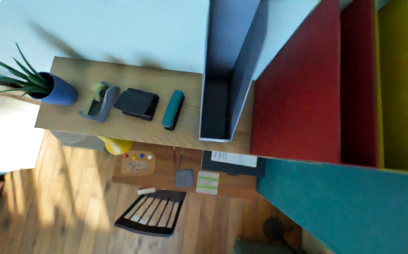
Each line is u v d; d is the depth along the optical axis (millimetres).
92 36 403
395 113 199
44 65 627
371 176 371
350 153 203
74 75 524
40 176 1731
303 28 273
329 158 184
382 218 339
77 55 512
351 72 216
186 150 1032
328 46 208
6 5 334
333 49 199
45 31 407
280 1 251
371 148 179
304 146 231
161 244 1632
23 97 1595
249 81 260
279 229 1633
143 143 1039
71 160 1756
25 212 1675
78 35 406
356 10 221
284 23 291
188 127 499
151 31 357
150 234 840
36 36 434
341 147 217
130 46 425
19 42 477
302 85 255
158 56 457
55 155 1764
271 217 1676
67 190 1709
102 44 432
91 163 1752
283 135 295
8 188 1711
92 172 1738
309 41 251
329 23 212
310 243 1530
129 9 304
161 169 1014
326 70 206
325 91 203
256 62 231
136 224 894
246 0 242
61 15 343
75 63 530
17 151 1565
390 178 334
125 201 1694
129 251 1622
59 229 1651
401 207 311
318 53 226
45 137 1794
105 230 1651
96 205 1687
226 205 1690
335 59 194
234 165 867
